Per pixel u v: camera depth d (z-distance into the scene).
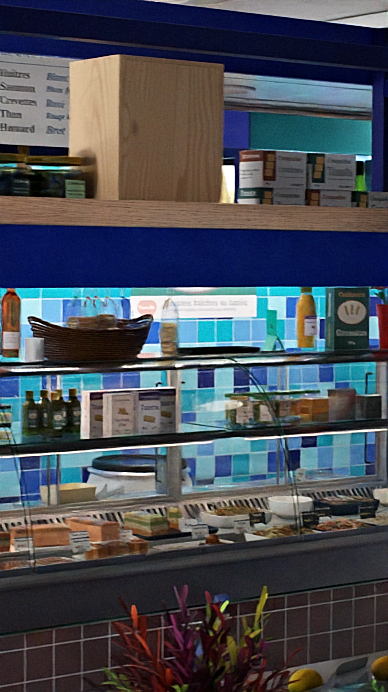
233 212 2.906
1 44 3.125
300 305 6.422
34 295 7.453
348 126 6.024
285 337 8.320
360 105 7.428
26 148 5.327
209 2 4.501
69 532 5.699
